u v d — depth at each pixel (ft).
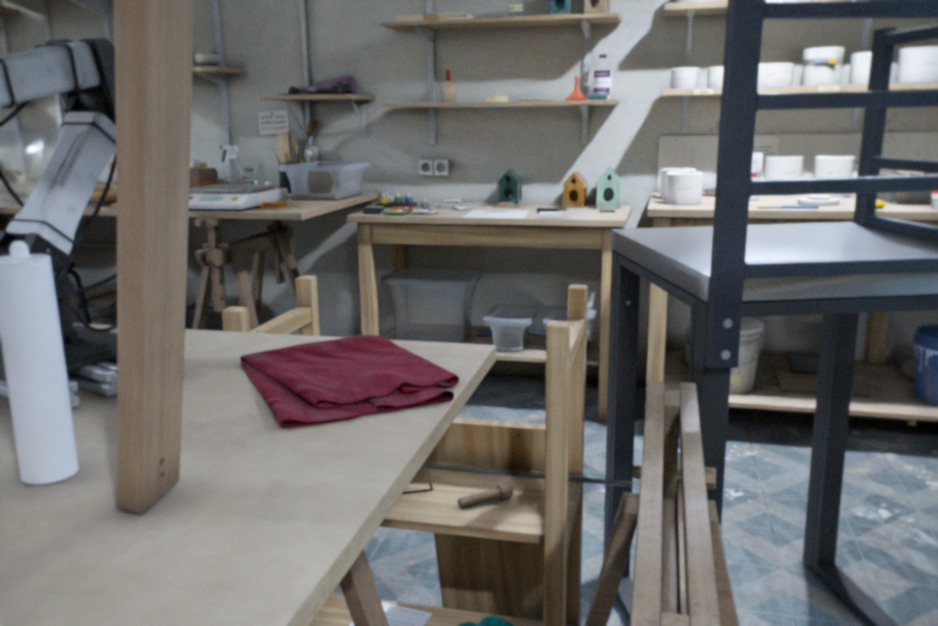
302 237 13.010
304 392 3.267
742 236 4.452
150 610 1.930
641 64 11.267
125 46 1.873
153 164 1.997
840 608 6.673
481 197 12.199
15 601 1.980
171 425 2.408
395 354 3.828
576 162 11.765
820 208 9.207
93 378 3.469
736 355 4.608
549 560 4.575
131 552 2.187
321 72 12.326
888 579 7.081
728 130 4.310
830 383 6.750
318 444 2.881
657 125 11.399
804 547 7.290
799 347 11.645
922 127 10.674
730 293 4.520
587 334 11.922
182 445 2.891
